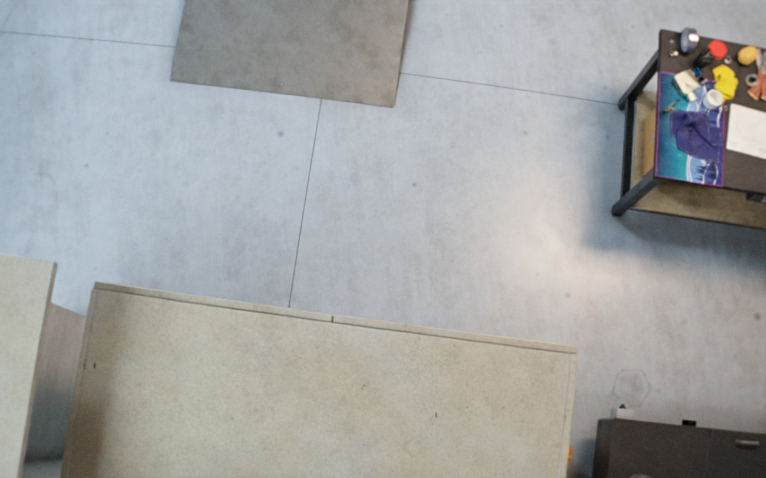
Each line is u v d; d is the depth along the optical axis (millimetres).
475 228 4333
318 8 4499
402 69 4494
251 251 4296
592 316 4254
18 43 4506
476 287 4276
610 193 4379
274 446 2163
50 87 4456
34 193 4341
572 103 4471
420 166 4392
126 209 4330
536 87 4485
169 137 4407
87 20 4534
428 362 2209
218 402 2182
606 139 4435
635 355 4219
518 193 4371
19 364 1955
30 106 4434
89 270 4267
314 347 2213
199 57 4475
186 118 4428
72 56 4492
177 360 2201
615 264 4307
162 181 4361
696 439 3702
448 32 4539
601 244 4326
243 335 2216
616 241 4330
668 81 3629
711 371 4207
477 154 4408
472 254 4307
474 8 4569
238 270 4277
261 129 4420
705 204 4168
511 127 4440
